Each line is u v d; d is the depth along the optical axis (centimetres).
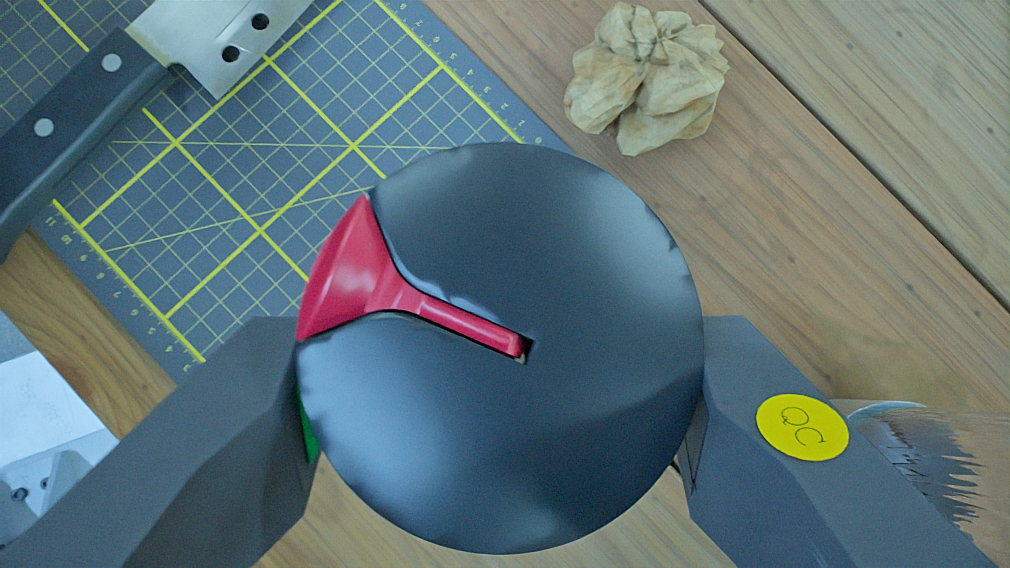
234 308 28.4
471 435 9.9
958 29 32.1
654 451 10.5
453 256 10.1
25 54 29.2
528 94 30.5
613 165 30.3
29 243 28.5
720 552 28.6
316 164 29.3
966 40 32.1
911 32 32.0
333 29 30.1
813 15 31.8
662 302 10.6
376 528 27.9
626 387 10.3
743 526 10.4
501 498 10.0
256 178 29.1
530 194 10.5
